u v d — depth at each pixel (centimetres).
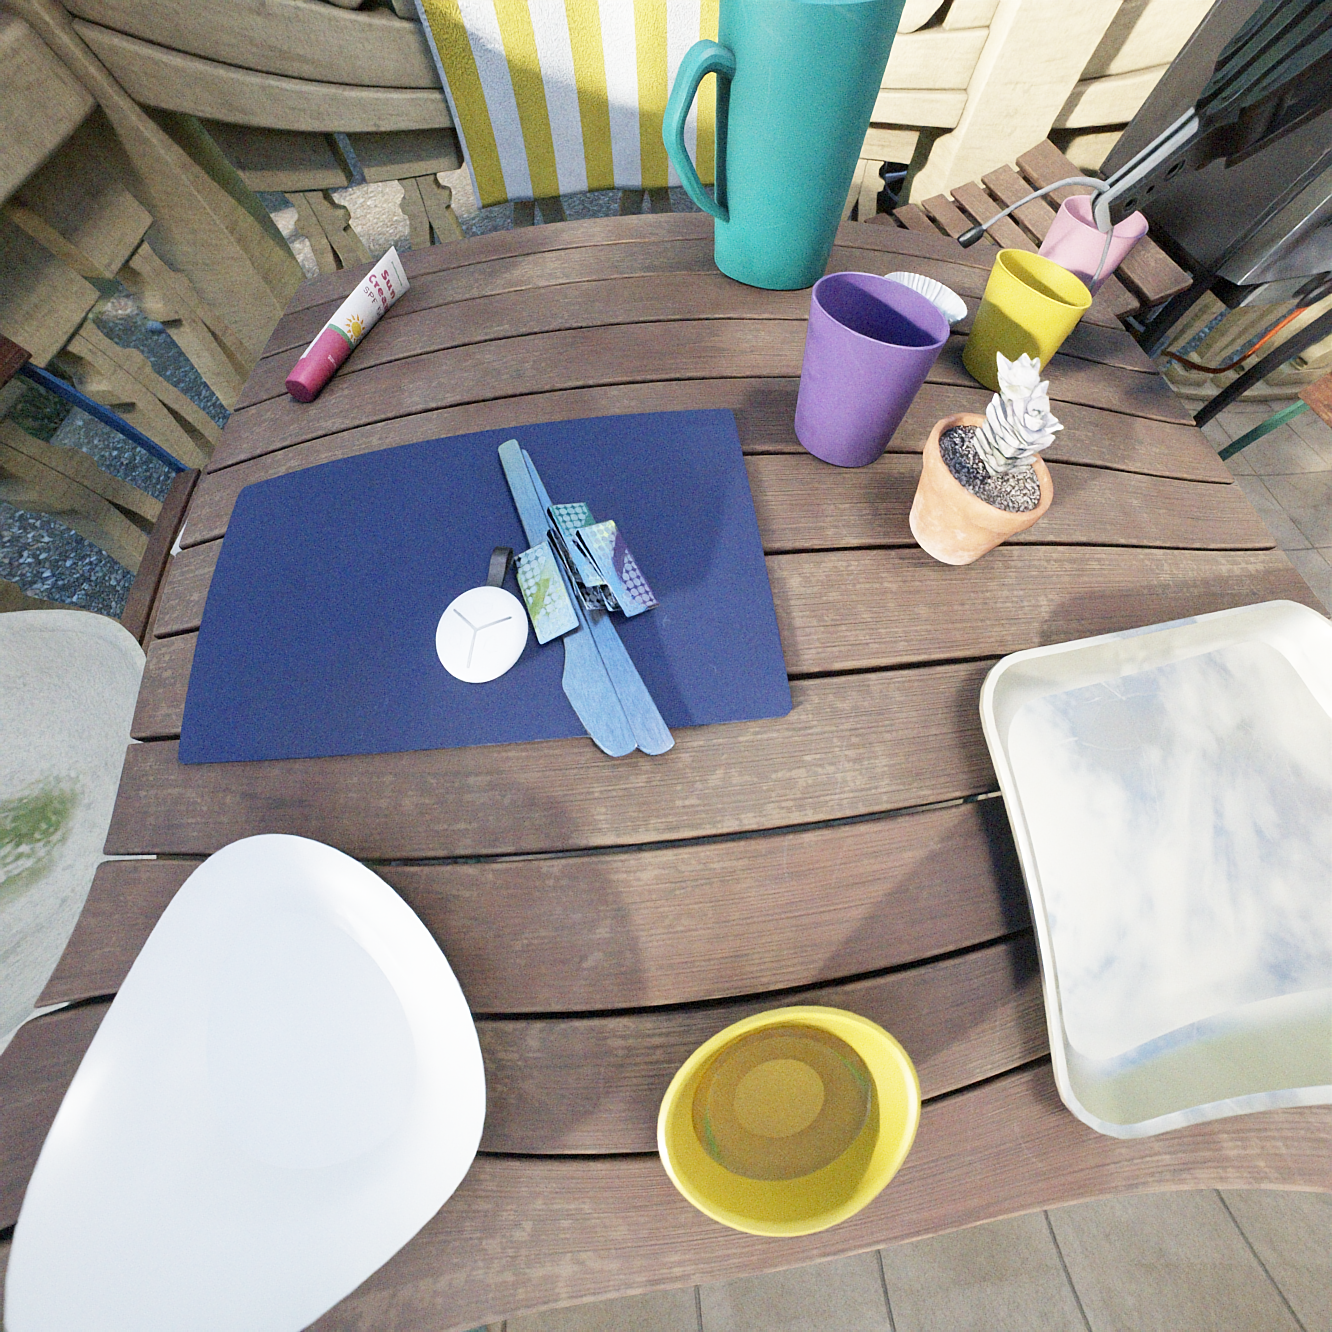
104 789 36.8
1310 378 153.8
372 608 28.1
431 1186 16.9
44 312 61.0
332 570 28.9
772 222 33.0
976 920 23.5
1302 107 21.4
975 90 77.1
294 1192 17.1
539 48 67.1
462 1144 17.7
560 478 31.3
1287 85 20.9
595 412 33.6
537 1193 18.4
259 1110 18.3
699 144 83.9
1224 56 23.3
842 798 25.6
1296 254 62.3
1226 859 24.0
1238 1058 19.6
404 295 39.8
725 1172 17.3
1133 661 28.1
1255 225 62.5
